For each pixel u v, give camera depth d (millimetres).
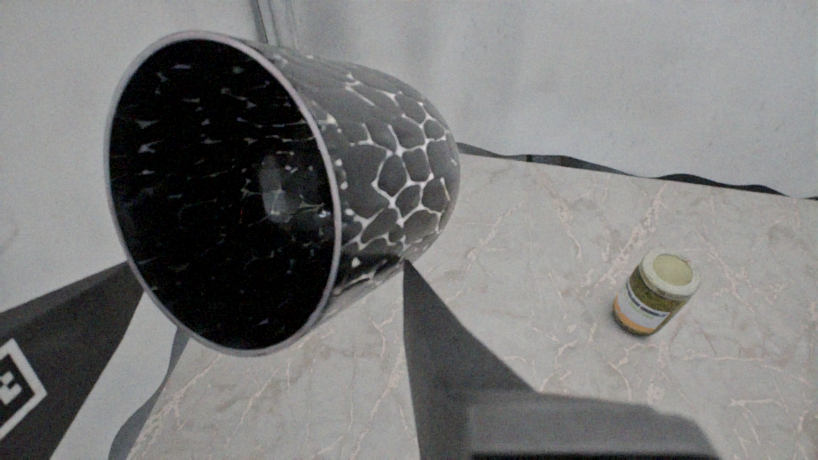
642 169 661
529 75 591
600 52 565
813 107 560
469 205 631
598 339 507
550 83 602
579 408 51
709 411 459
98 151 371
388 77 131
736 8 480
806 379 481
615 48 555
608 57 566
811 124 580
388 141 105
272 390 466
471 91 639
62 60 325
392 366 484
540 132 666
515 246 587
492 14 548
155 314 464
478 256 576
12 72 291
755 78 551
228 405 456
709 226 614
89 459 397
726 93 570
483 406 51
